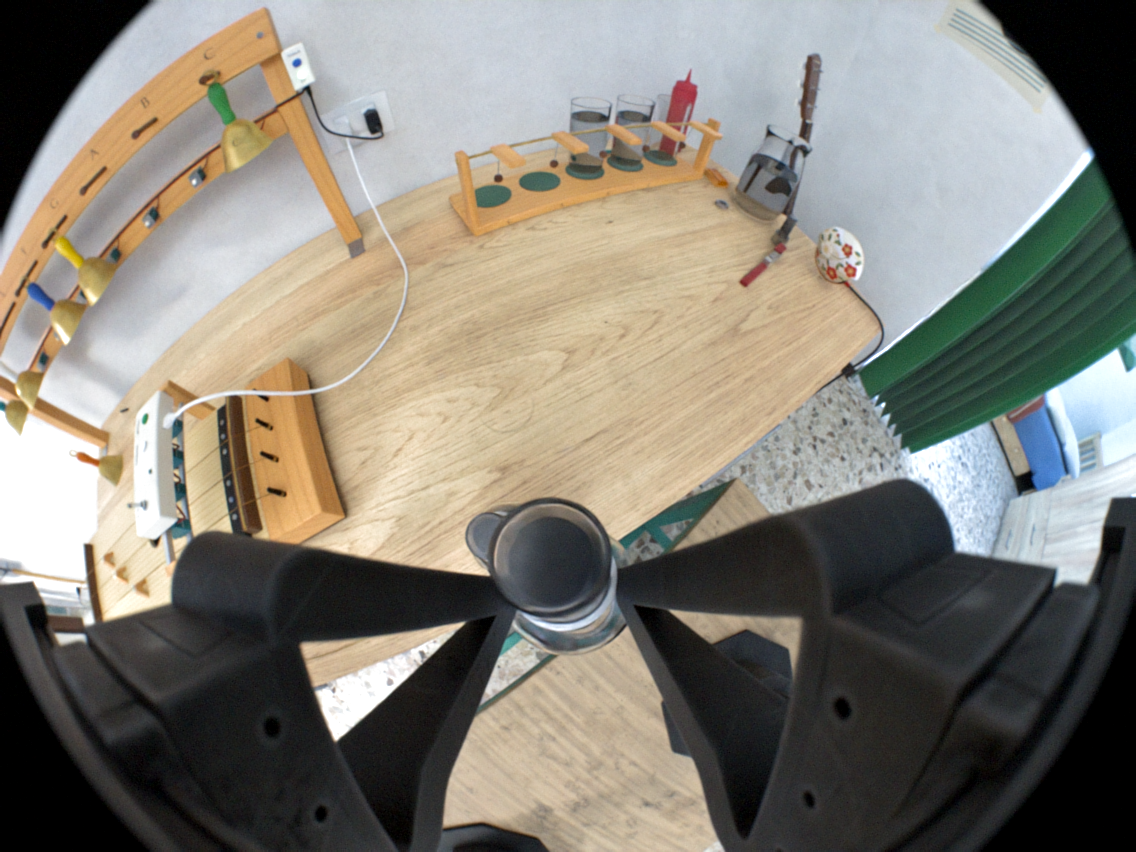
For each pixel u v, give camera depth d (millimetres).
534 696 354
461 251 447
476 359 385
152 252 251
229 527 247
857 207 854
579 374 383
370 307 409
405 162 463
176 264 305
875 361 1160
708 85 535
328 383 368
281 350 384
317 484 279
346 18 180
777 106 641
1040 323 369
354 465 336
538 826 271
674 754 322
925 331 859
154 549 220
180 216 255
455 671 53
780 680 292
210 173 212
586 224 476
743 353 405
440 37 280
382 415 357
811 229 1105
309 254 453
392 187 493
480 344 392
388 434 350
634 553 1033
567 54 389
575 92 476
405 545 311
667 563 51
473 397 368
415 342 391
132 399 344
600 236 467
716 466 352
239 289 430
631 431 362
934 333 813
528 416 363
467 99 408
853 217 895
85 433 242
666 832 264
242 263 411
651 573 59
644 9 320
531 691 356
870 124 585
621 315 414
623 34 371
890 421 1177
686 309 424
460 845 240
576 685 361
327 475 308
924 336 867
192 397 255
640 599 66
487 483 337
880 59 363
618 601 87
